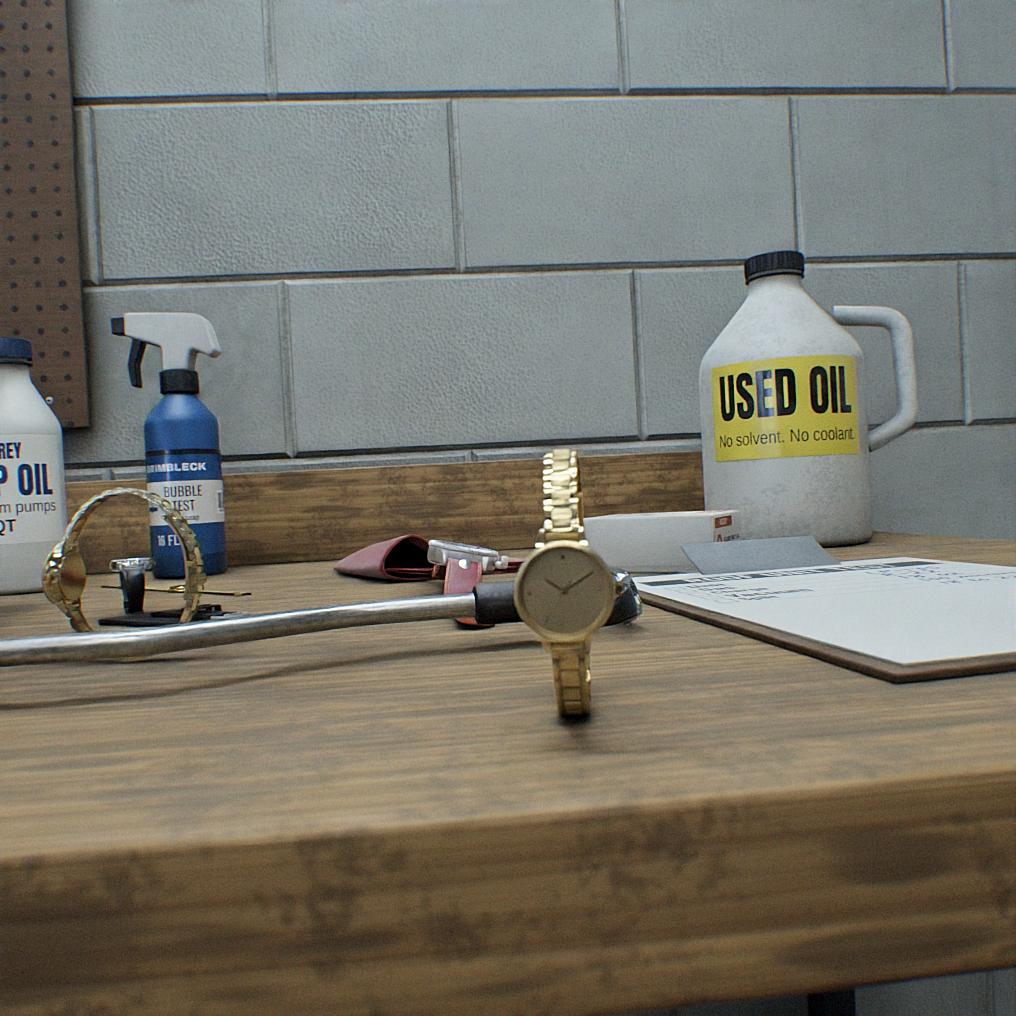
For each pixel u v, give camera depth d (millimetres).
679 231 1002
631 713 231
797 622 337
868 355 1025
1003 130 1036
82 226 943
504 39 981
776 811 170
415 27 971
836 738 199
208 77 953
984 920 174
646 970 168
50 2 911
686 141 1001
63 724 252
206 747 220
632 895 168
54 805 181
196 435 794
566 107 988
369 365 973
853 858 172
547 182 988
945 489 1036
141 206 948
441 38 974
